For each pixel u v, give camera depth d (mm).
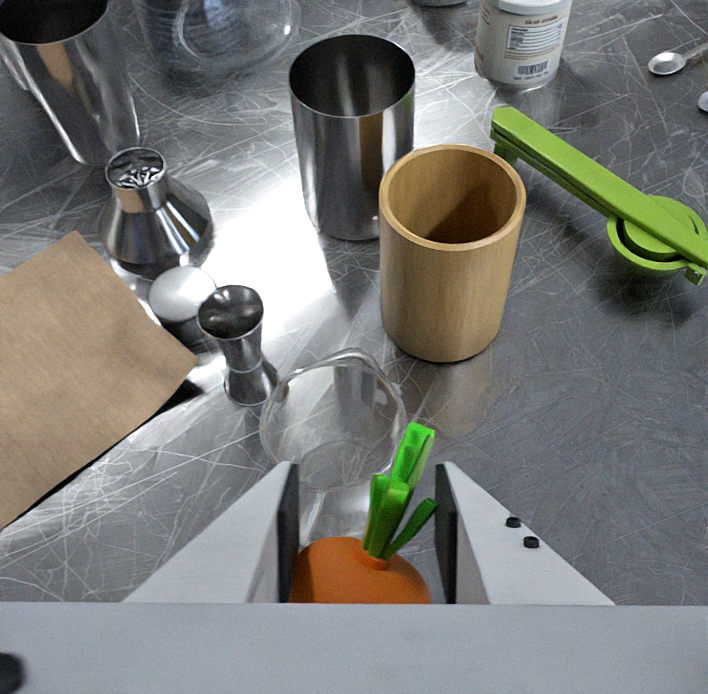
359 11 755
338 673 74
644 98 674
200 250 601
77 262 595
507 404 524
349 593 175
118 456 516
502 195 488
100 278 585
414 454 193
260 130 674
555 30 645
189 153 663
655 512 480
